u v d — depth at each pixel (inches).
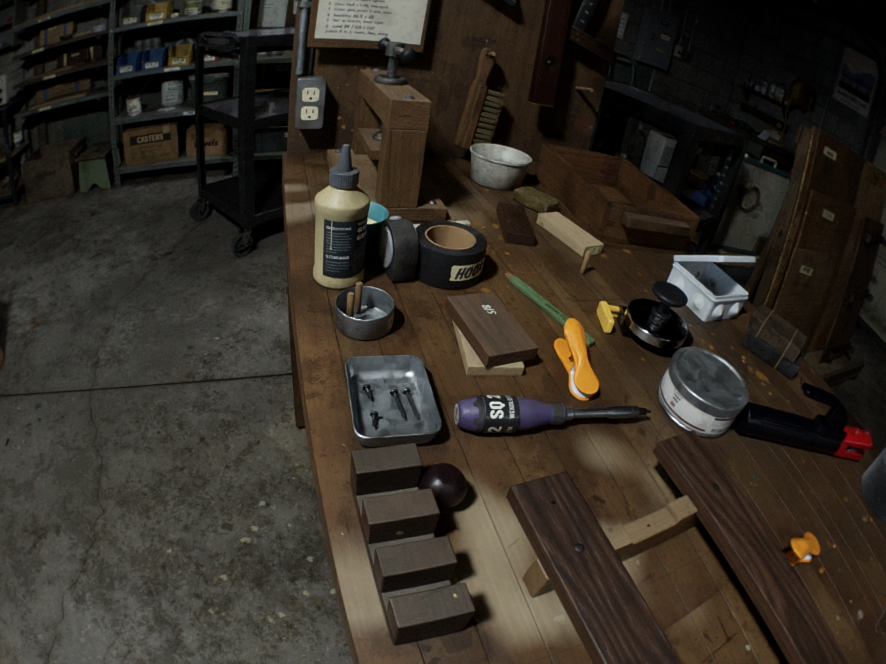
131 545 42.20
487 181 36.36
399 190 28.34
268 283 82.71
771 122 145.19
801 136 60.20
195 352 66.77
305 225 27.84
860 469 18.09
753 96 150.79
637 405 19.85
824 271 74.37
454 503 14.19
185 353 66.24
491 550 13.88
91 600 35.65
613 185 41.81
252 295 79.39
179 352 66.17
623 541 12.72
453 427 17.59
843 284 82.29
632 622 10.35
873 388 88.64
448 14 33.36
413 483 14.49
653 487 16.46
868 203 71.92
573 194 33.97
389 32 31.99
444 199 33.54
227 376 64.30
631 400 20.05
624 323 23.70
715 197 83.81
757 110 150.26
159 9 88.20
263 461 54.80
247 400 61.65
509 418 16.88
